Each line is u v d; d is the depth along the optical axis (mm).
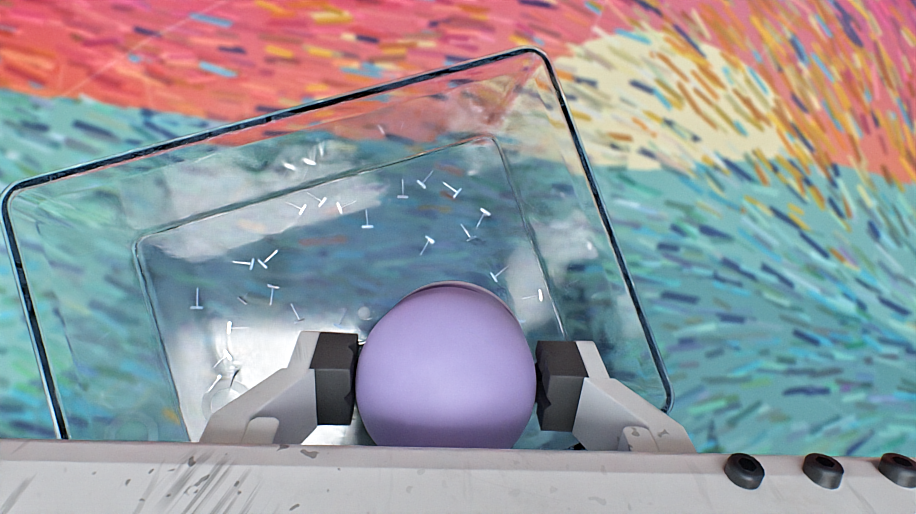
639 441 115
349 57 399
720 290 411
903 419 416
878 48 459
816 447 404
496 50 415
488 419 124
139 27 383
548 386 136
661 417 122
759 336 410
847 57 454
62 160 364
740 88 437
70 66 373
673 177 419
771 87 441
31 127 365
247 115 384
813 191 433
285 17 397
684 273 409
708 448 393
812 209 430
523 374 131
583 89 419
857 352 418
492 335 130
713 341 405
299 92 391
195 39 387
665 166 419
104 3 382
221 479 90
